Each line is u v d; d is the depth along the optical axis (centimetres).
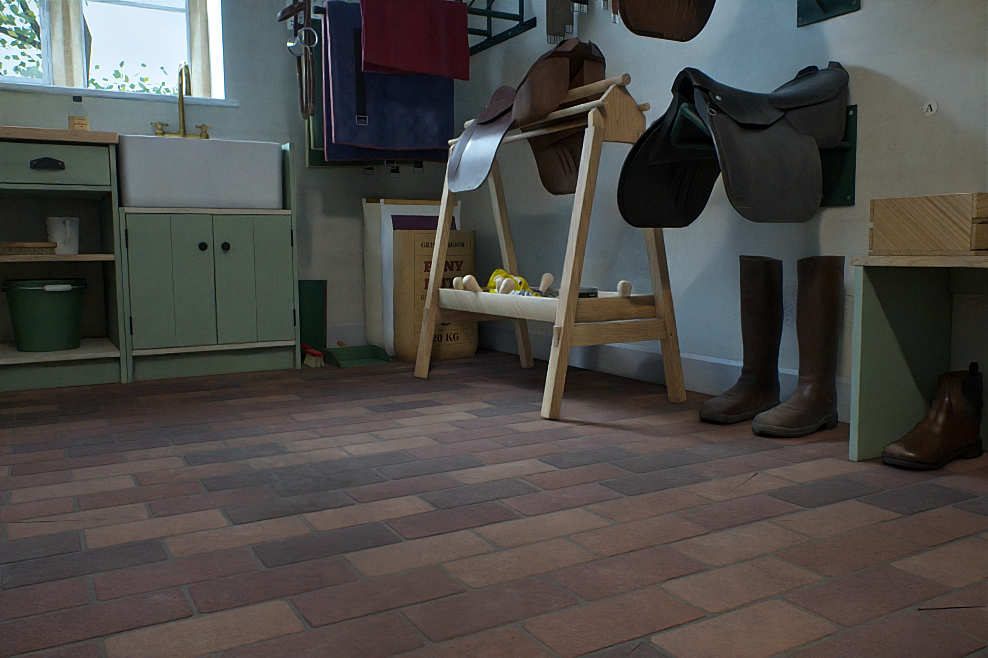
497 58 373.2
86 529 142.0
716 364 261.1
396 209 367.2
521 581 117.6
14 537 138.0
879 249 173.7
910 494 156.8
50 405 257.9
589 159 227.2
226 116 367.6
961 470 173.1
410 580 118.4
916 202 165.9
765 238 242.9
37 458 191.1
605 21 303.4
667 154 209.9
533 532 137.9
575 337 230.5
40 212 333.3
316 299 366.9
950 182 193.4
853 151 214.8
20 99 328.2
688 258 271.8
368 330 389.8
